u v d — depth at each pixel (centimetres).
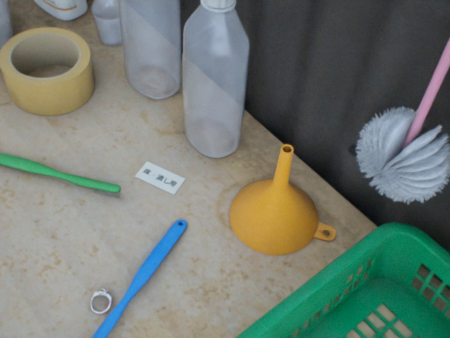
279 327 55.1
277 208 64.8
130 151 74.2
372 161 52.8
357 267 59.8
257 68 74.2
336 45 62.2
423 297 63.1
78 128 76.0
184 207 69.6
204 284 63.9
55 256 65.0
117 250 65.8
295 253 66.7
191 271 64.7
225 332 60.8
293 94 73.1
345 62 63.4
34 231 66.7
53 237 66.4
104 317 61.1
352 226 69.3
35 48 79.6
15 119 76.3
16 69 78.2
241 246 66.9
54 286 62.9
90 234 66.8
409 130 50.8
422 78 56.8
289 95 74.1
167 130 76.6
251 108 79.7
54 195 69.7
